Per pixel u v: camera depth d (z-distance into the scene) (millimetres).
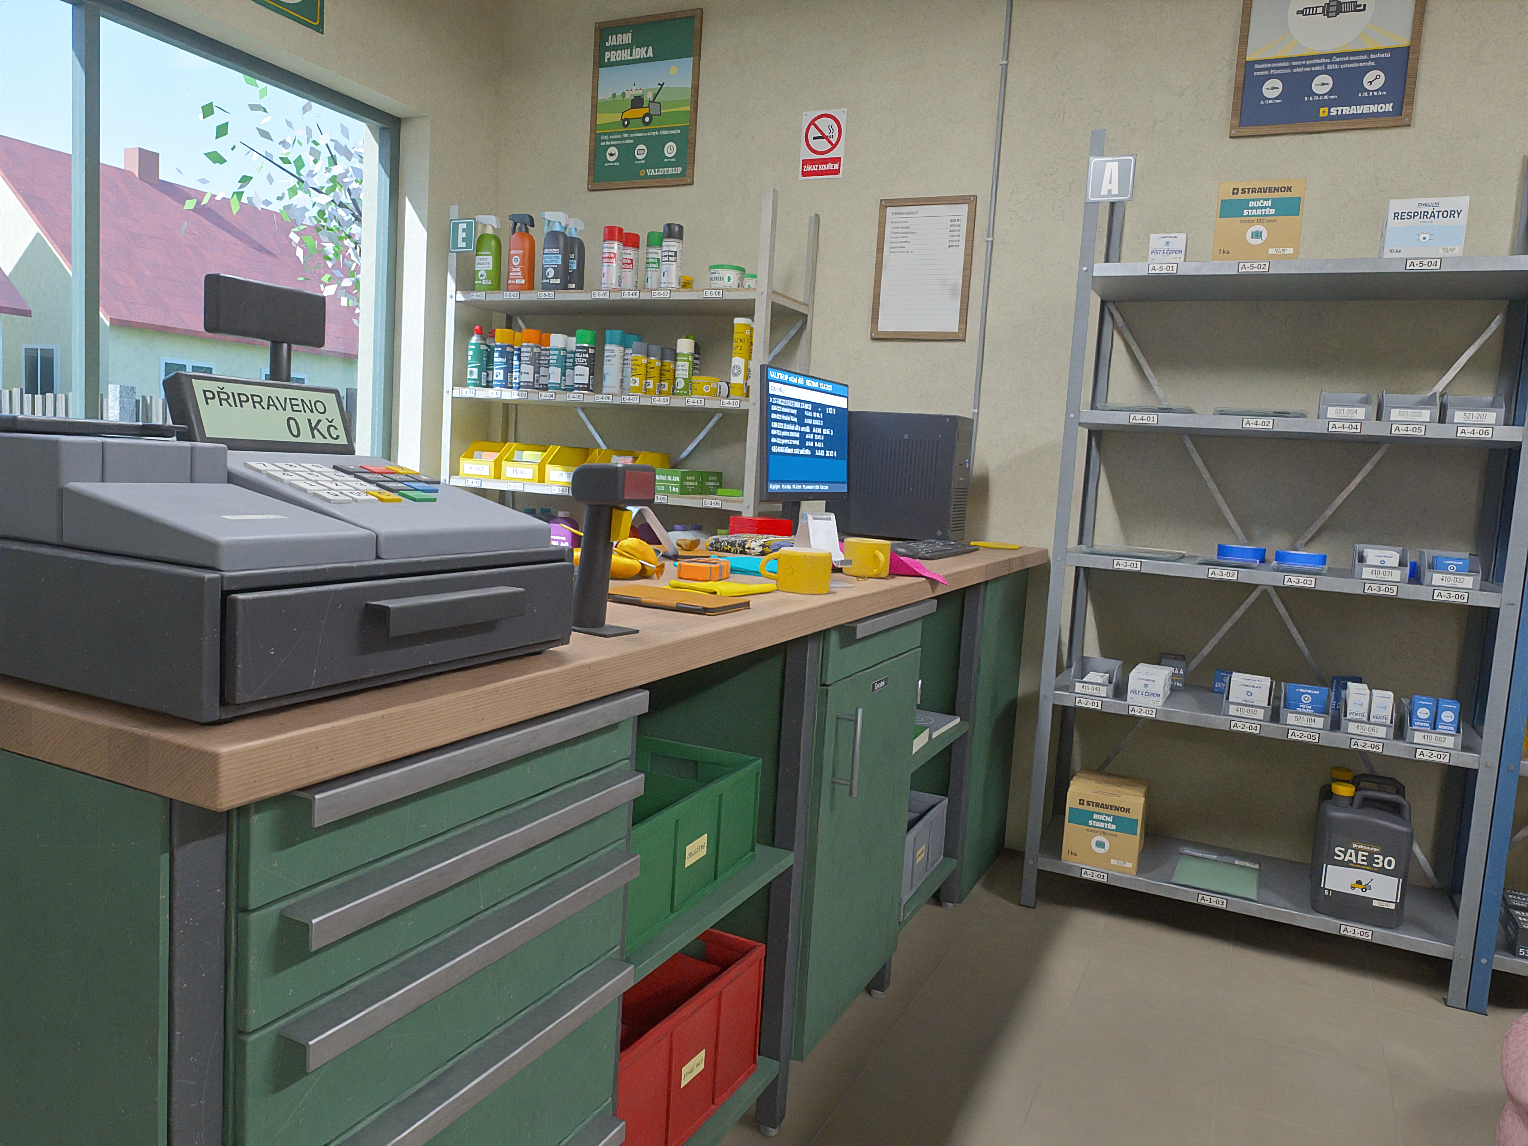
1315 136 2766
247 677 722
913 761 2300
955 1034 2147
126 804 729
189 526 739
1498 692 2322
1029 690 3177
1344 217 2749
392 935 887
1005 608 2916
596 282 3748
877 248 3279
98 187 2753
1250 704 2558
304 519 837
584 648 1106
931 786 2795
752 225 3475
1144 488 3002
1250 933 2729
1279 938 2710
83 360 2767
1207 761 2974
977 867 2928
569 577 1042
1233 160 2853
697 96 3522
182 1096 745
